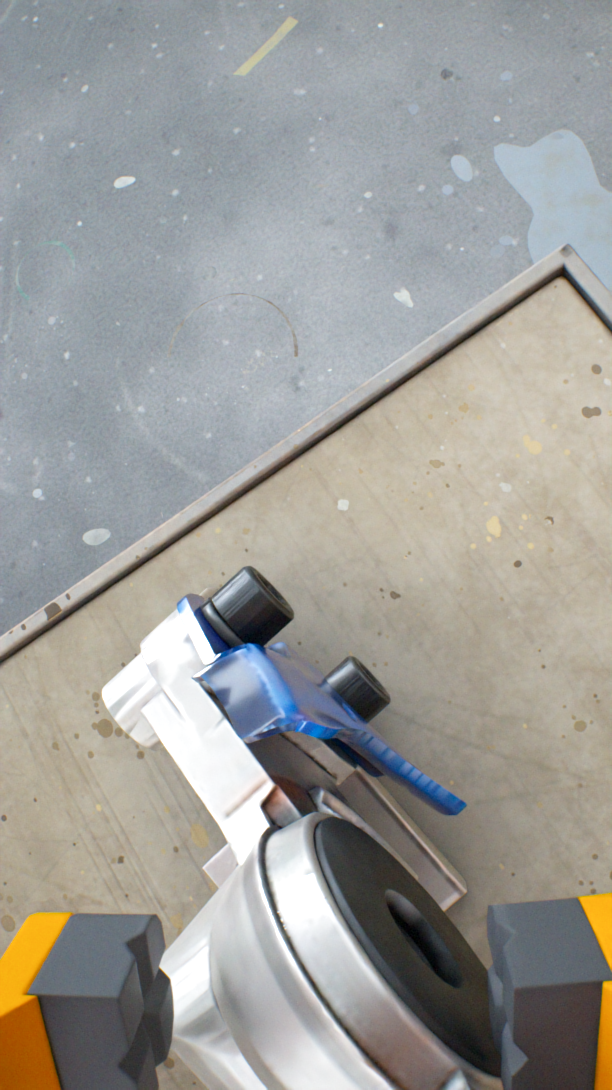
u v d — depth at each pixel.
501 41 0.986
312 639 0.165
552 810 0.151
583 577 0.156
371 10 1.033
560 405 0.161
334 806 0.121
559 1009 0.072
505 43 0.985
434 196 0.974
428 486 0.165
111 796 0.169
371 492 0.167
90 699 0.174
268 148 1.032
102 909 0.166
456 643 0.159
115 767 0.170
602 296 0.161
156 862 0.165
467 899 0.152
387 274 0.972
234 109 1.052
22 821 0.173
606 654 0.153
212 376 1.001
